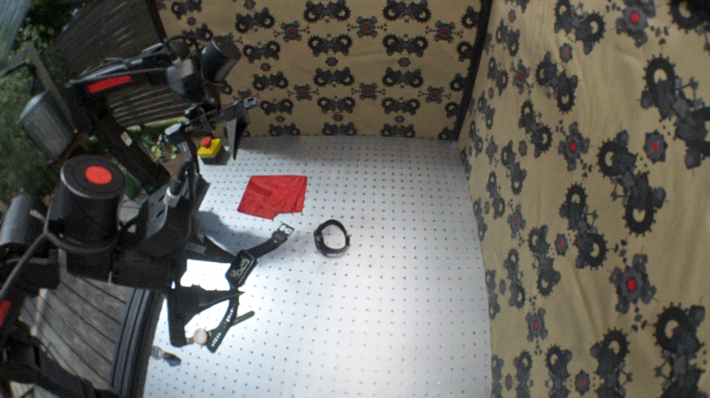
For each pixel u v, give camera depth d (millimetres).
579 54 186
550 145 282
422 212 614
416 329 442
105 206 126
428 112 688
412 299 481
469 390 349
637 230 124
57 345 845
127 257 162
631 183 135
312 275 528
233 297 257
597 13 129
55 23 2916
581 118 208
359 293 498
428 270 516
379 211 618
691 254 54
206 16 475
